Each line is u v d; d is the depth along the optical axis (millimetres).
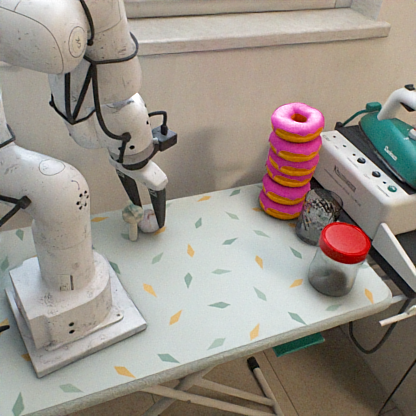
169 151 1068
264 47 987
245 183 1232
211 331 768
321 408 1602
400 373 1578
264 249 925
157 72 930
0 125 603
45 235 606
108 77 601
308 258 916
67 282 668
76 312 681
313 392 1645
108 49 567
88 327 719
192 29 920
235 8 1008
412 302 1462
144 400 1572
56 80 610
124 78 613
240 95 1043
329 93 1141
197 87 987
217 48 918
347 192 988
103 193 1073
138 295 812
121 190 1088
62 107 638
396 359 1584
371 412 1606
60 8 459
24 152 599
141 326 748
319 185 1090
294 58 1035
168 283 838
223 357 741
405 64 1176
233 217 991
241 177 1212
